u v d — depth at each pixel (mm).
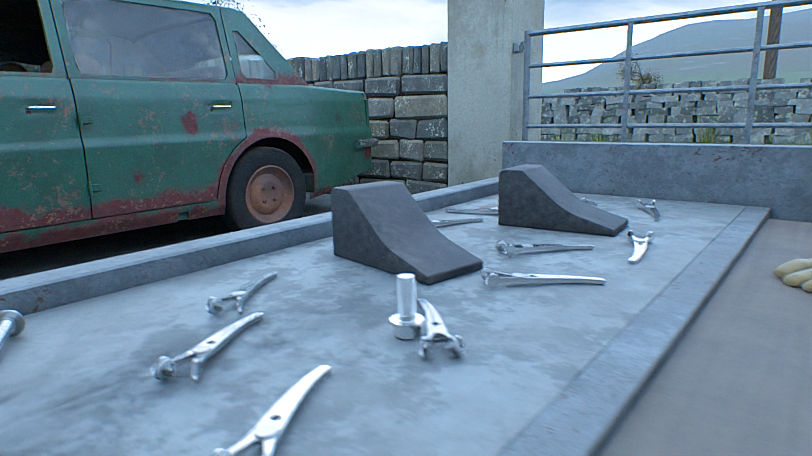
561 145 1304
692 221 946
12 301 552
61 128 2298
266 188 3212
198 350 437
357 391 391
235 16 3027
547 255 746
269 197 3240
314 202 4392
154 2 2676
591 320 513
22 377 424
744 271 693
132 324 529
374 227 691
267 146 3412
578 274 657
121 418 363
